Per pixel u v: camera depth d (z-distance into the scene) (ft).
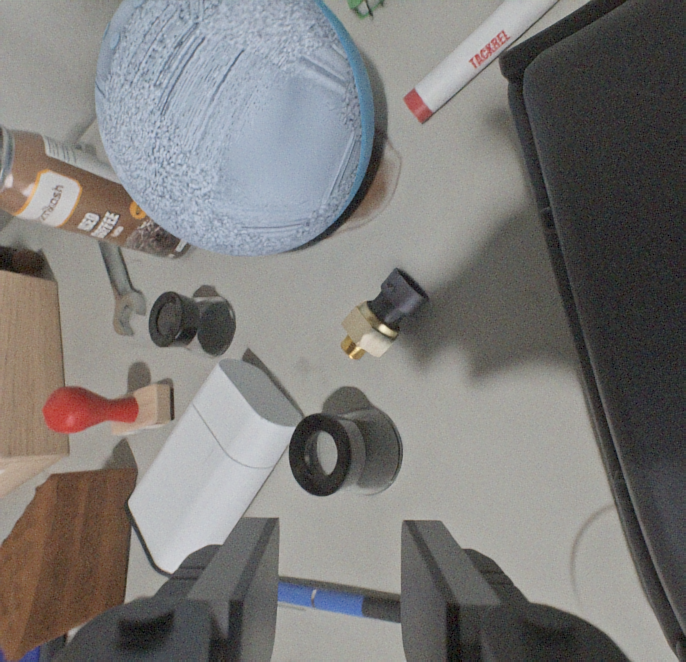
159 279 1.345
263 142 0.687
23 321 1.567
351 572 0.847
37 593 1.069
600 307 0.410
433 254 0.843
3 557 1.141
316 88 0.698
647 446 0.405
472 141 0.831
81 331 1.567
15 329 1.537
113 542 1.198
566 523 0.661
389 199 0.917
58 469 1.520
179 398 1.212
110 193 1.042
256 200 0.735
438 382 0.801
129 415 1.191
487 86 0.830
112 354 1.433
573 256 0.424
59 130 1.786
